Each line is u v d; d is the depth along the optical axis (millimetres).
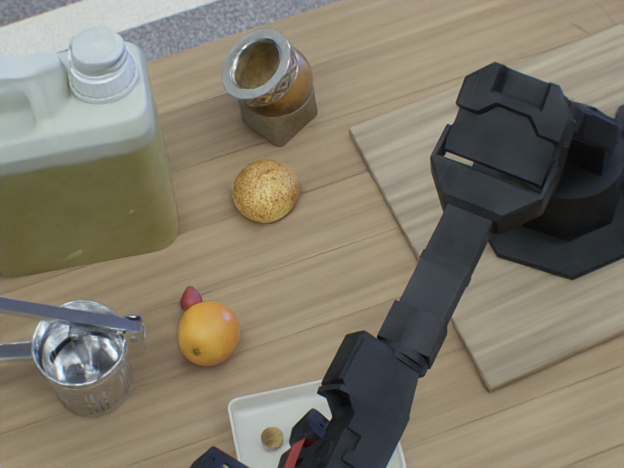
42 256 1675
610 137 1551
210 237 1713
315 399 1602
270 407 1599
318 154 1762
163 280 1689
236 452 1550
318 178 1746
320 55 1835
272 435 1568
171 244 1712
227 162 1763
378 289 1668
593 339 1611
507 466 1555
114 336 1613
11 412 1616
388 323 1243
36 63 1510
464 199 1282
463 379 1608
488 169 1716
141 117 1527
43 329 1580
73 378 1601
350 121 1783
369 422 1199
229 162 1763
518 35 1835
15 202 1582
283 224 1717
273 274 1685
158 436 1593
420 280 1260
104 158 1548
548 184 1283
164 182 1627
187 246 1709
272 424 1590
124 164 1563
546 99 1285
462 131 1309
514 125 1296
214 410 1605
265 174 1710
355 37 1846
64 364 1610
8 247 1648
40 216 1611
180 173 1759
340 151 1763
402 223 1696
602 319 1622
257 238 1709
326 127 1781
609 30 1819
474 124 1306
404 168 1733
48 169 1546
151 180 1600
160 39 2962
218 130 1787
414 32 1845
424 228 1692
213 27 2970
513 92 1312
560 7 1854
